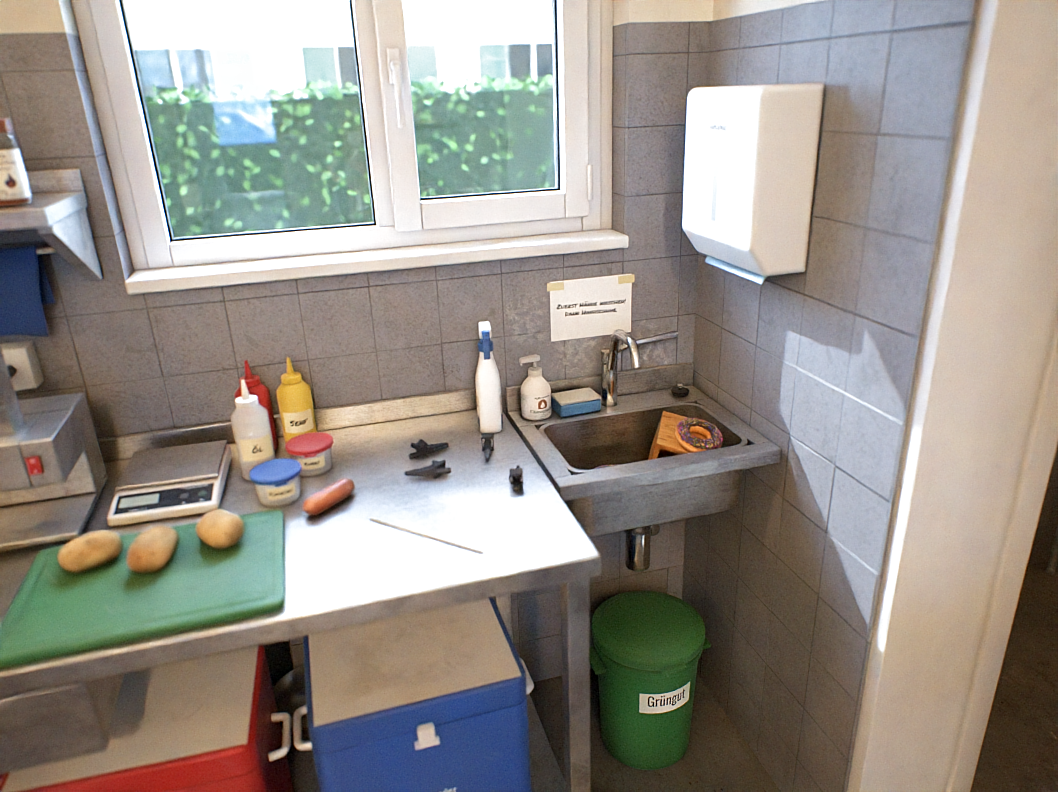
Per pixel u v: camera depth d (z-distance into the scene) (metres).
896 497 1.345
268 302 1.657
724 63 1.668
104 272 1.547
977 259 1.168
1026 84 1.082
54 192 1.451
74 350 1.584
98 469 1.496
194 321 1.629
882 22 1.214
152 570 1.216
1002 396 1.285
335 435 1.735
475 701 1.402
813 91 1.356
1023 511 1.385
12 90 1.398
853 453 1.429
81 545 1.225
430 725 1.380
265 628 1.129
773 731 1.865
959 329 1.207
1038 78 1.084
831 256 1.412
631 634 1.856
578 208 1.839
